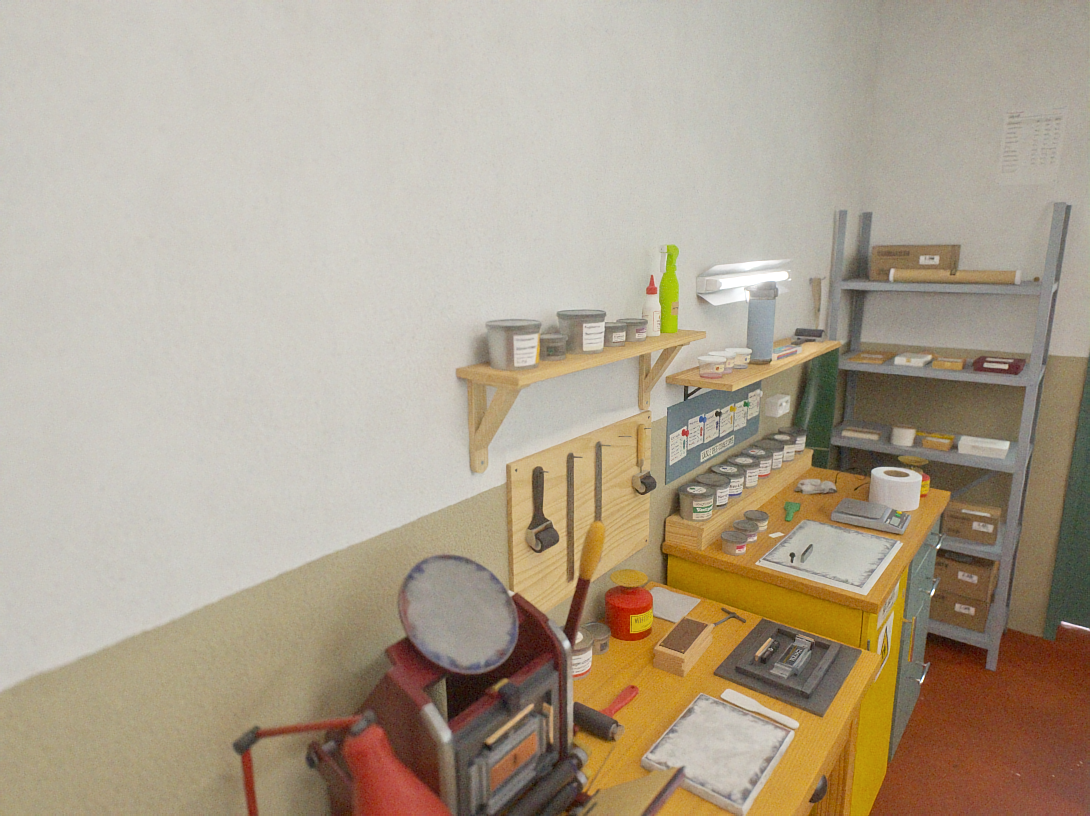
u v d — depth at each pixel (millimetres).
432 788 1023
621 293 1798
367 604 1269
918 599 2412
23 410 822
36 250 812
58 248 828
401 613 1084
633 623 1793
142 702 976
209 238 962
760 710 1525
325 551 1181
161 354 933
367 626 1276
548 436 1633
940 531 3140
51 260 824
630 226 1789
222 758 1083
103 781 949
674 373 2085
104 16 834
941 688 2897
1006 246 3059
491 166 1369
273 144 1016
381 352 1218
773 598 1965
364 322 1182
